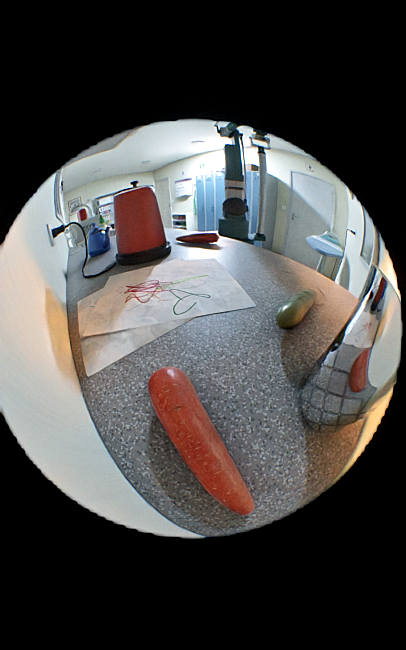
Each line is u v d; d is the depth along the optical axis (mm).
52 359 113
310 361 158
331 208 1241
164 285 288
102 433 113
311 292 212
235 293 260
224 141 1261
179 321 218
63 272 394
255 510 52
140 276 326
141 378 159
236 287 273
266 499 60
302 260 2403
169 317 224
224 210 674
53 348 128
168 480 86
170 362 173
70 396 111
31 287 110
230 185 551
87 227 1106
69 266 517
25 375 55
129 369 167
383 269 132
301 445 93
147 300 257
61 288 291
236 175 502
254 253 415
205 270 326
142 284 298
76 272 429
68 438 64
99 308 253
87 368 166
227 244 477
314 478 58
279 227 2376
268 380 149
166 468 95
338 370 77
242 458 98
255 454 98
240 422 122
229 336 196
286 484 67
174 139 1191
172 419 97
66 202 2418
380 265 153
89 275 364
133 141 915
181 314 227
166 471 92
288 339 186
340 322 202
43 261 180
